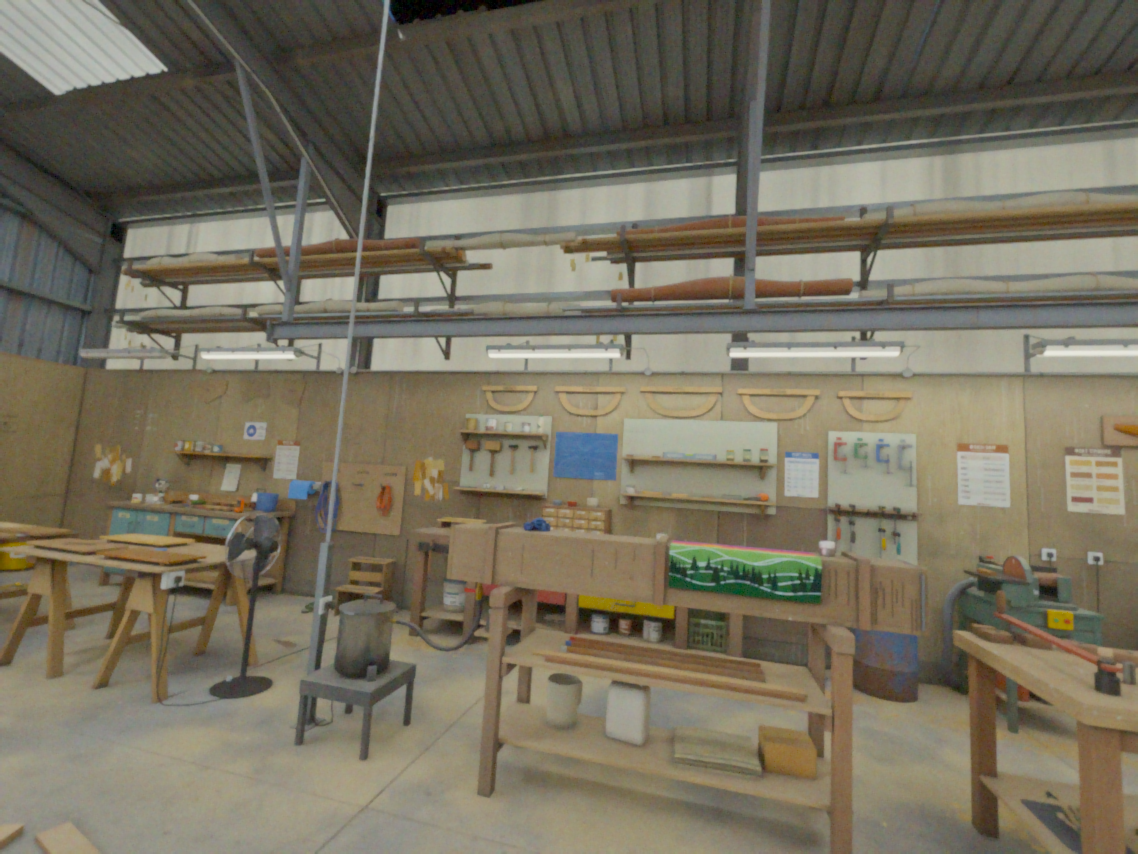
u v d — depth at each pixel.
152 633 2.940
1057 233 3.879
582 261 5.272
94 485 6.327
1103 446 3.800
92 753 2.338
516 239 4.811
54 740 2.424
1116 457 3.769
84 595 4.897
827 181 4.753
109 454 6.322
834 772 1.882
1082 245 4.177
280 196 6.276
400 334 4.348
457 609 4.394
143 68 4.791
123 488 6.201
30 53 4.743
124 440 6.289
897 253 4.529
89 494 6.331
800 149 4.819
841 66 4.044
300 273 5.608
